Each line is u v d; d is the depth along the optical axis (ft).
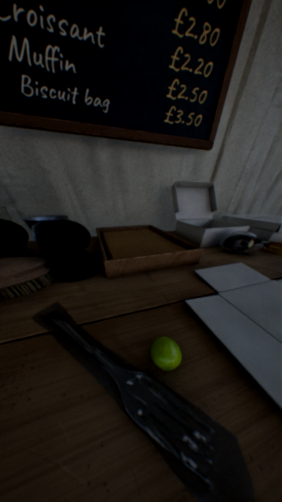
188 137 1.380
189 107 1.241
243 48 1.226
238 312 0.541
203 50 1.060
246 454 0.247
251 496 0.212
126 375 0.337
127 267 0.762
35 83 0.933
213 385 0.337
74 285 0.712
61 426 0.276
